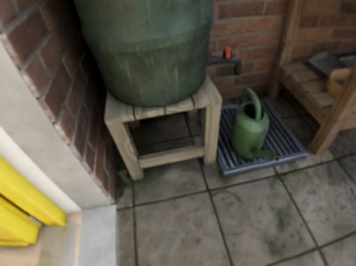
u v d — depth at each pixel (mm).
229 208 746
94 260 651
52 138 488
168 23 436
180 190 814
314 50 1042
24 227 644
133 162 770
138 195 813
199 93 647
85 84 711
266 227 685
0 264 630
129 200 800
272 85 1106
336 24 941
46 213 641
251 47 975
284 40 915
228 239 672
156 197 801
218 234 686
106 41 459
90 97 732
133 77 529
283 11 861
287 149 868
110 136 916
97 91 842
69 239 699
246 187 798
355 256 572
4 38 304
